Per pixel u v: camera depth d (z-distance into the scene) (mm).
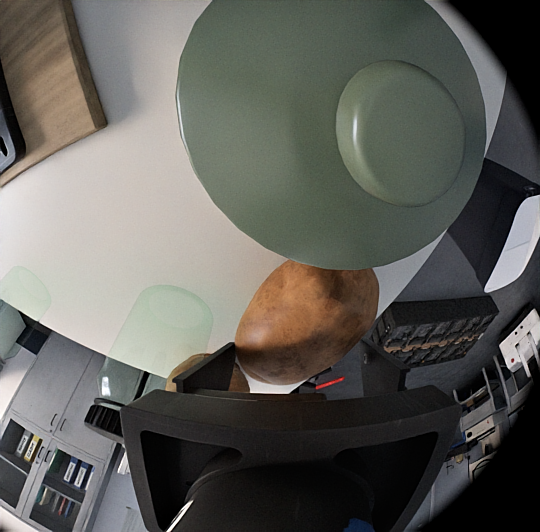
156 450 65
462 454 1080
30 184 162
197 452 66
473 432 980
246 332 131
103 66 104
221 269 175
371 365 101
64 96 106
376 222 56
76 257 200
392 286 154
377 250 63
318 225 62
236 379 215
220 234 158
